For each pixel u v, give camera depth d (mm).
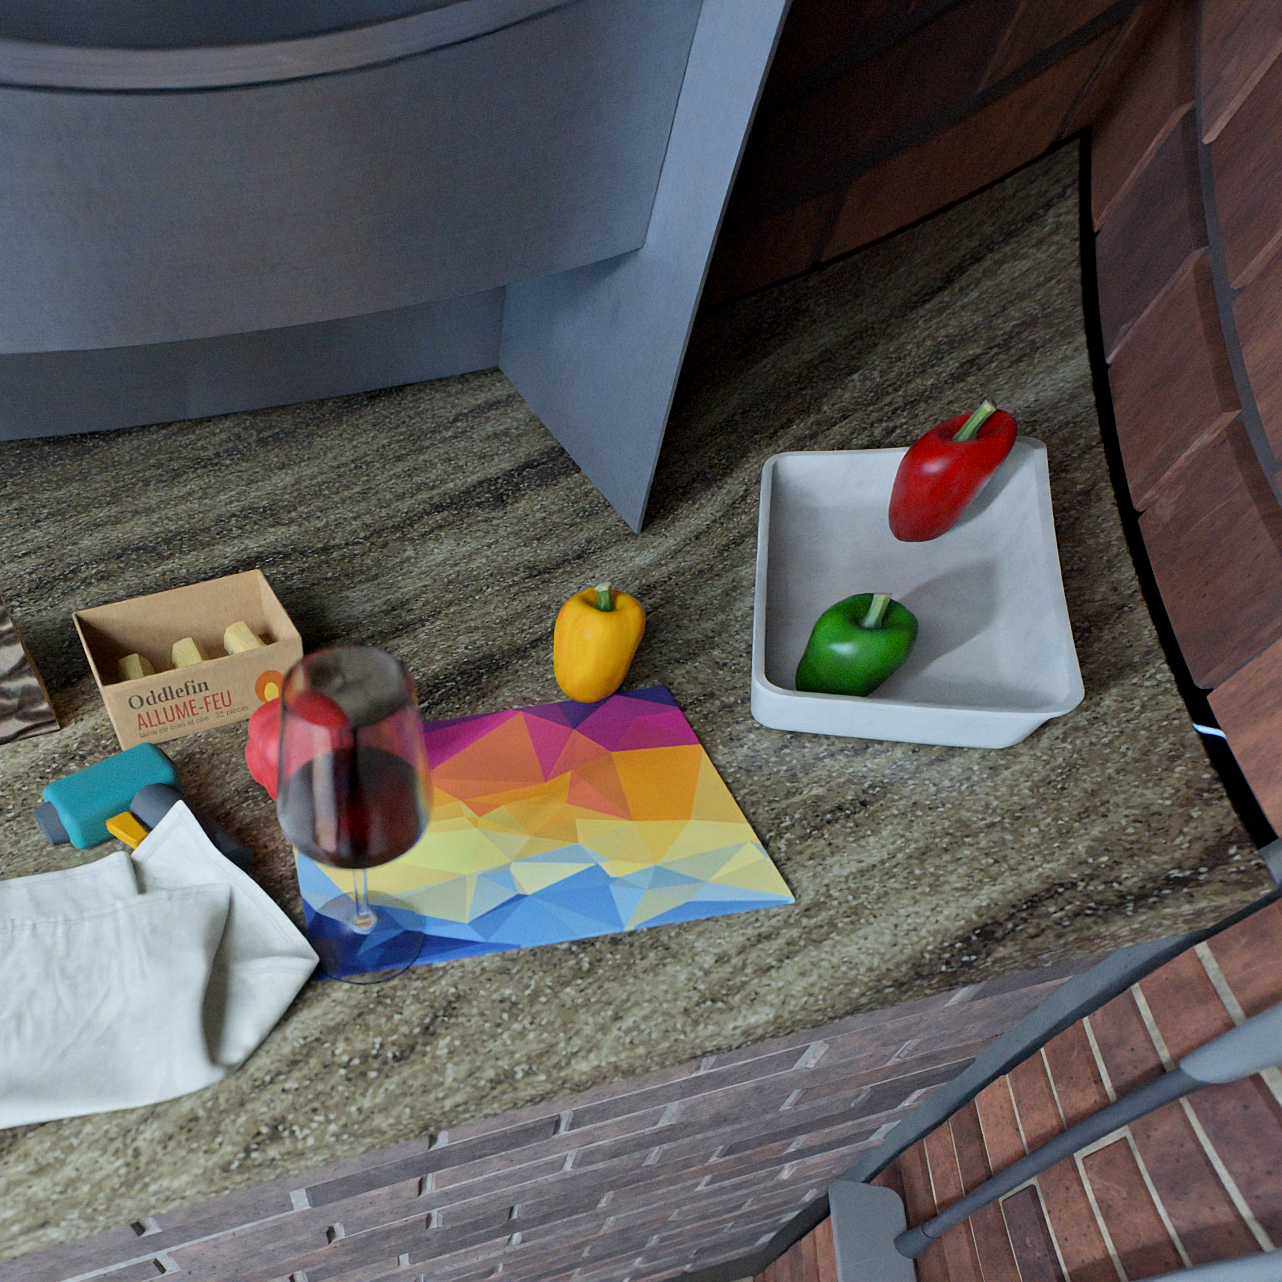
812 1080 773
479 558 852
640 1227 1030
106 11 649
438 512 902
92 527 901
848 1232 869
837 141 1074
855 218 1126
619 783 662
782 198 1091
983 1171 799
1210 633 697
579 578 827
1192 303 868
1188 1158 613
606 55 698
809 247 1126
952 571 798
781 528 855
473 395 1044
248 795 672
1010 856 611
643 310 783
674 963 568
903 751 675
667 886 601
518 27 675
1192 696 1962
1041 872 602
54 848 644
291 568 852
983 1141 812
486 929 584
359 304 735
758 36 659
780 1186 1057
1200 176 958
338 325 993
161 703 681
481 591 820
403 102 673
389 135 680
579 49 691
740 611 787
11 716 699
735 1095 749
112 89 637
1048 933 573
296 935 583
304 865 623
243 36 642
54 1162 500
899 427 941
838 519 857
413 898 602
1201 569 727
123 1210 497
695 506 889
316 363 1013
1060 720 685
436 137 688
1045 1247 712
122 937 580
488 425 1003
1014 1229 748
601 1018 545
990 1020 776
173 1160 498
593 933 580
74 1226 495
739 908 588
